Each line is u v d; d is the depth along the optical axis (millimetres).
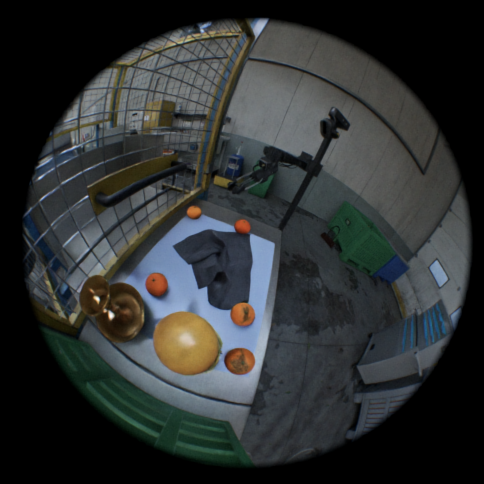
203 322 165
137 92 239
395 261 1558
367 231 1449
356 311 1231
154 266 283
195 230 415
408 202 1644
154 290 214
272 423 308
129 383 78
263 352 223
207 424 66
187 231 401
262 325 271
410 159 1012
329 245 2109
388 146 1207
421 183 1112
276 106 1595
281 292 1192
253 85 1334
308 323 1013
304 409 394
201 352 128
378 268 1769
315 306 1166
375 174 1769
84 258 202
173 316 156
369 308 1319
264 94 1452
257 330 257
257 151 2337
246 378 173
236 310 243
